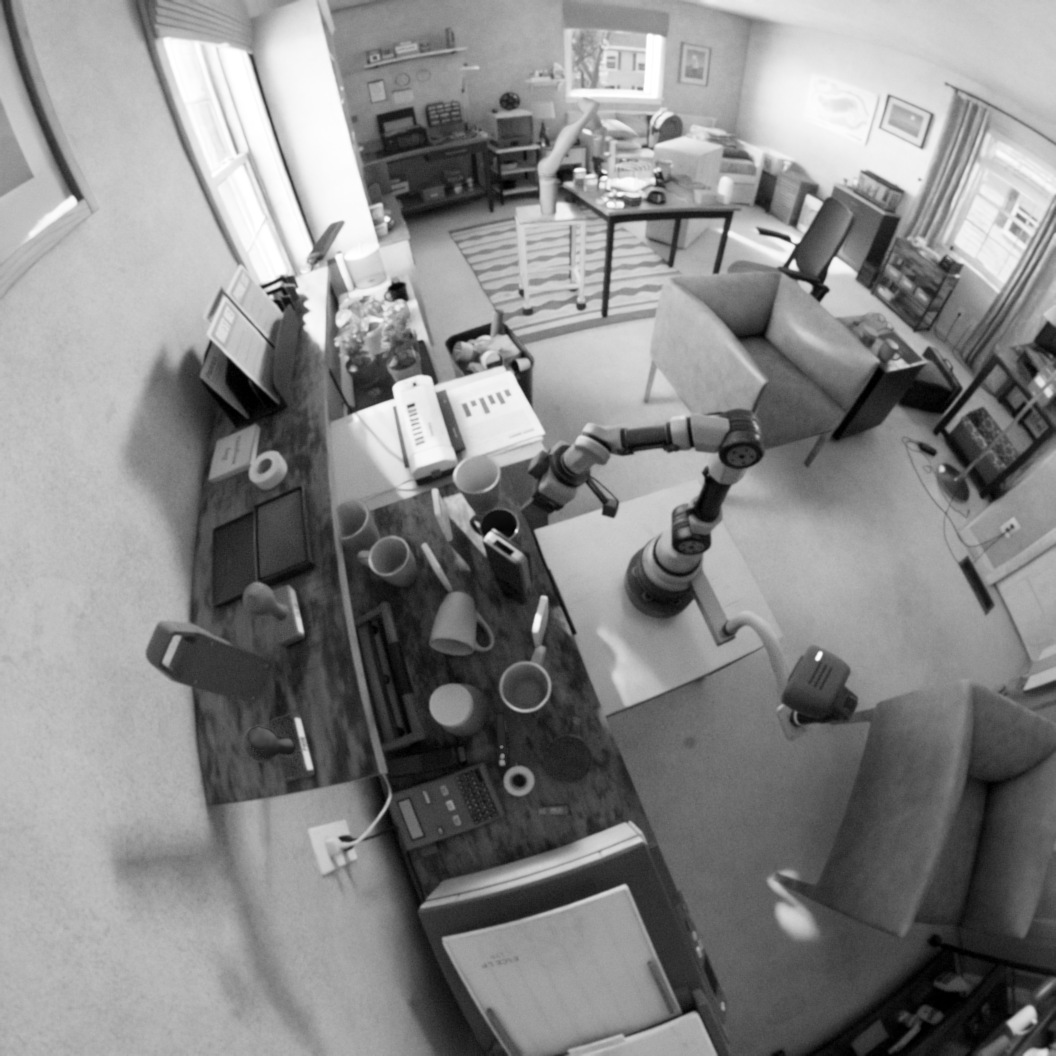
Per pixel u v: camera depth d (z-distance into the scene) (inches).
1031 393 48.23
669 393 85.48
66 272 8.83
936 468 74.36
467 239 127.99
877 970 29.10
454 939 15.11
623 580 39.86
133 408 14.18
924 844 21.98
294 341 24.49
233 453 19.74
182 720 12.60
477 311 103.34
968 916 19.85
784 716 21.46
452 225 136.65
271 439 20.51
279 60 30.81
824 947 34.23
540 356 92.57
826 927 36.02
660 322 65.72
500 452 43.02
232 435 20.48
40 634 7.06
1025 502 47.43
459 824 24.90
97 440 11.50
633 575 38.15
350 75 89.14
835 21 49.34
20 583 6.68
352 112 102.57
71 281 9.26
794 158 125.65
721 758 51.75
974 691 27.14
